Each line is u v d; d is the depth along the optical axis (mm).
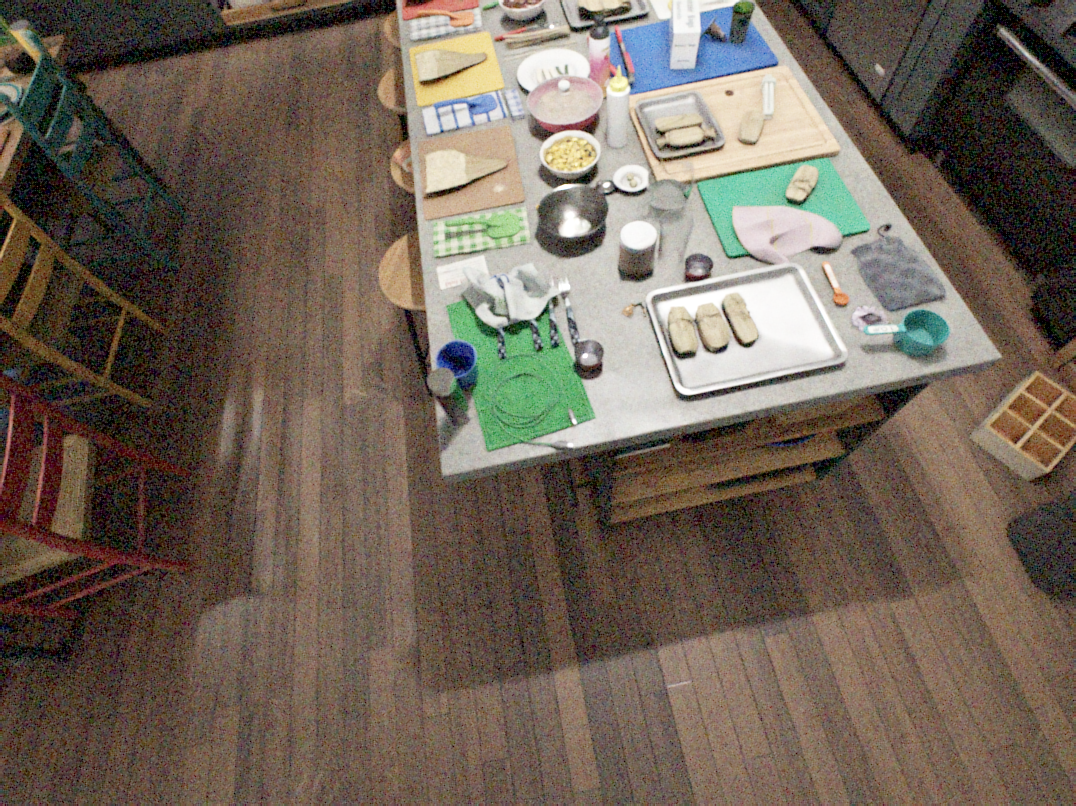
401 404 2196
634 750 1586
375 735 1660
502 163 1424
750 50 1555
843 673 1631
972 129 2218
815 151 1334
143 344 2457
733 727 1592
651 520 1893
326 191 2832
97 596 1935
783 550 1809
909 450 1931
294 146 3027
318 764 1637
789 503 1880
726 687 1640
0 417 2336
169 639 1844
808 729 1574
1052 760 1494
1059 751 1502
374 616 1823
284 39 3554
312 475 2083
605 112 1501
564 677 1690
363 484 2048
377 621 1814
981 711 1559
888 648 1652
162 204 2893
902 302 1116
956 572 1734
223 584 1916
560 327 1179
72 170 2134
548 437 1060
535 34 1706
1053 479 1842
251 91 3311
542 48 1667
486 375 1133
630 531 1881
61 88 2336
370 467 2078
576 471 2000
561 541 1886
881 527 1817
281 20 3471
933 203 2447
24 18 3219
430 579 1863
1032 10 1816
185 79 3434
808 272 1190
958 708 1567
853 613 1704
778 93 1446
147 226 2823
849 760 1532
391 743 1647
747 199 1289
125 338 2482
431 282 1269
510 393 1108
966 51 2160
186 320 2501
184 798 1626
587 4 1701
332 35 3527
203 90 3360
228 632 1839
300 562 1930
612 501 1574
